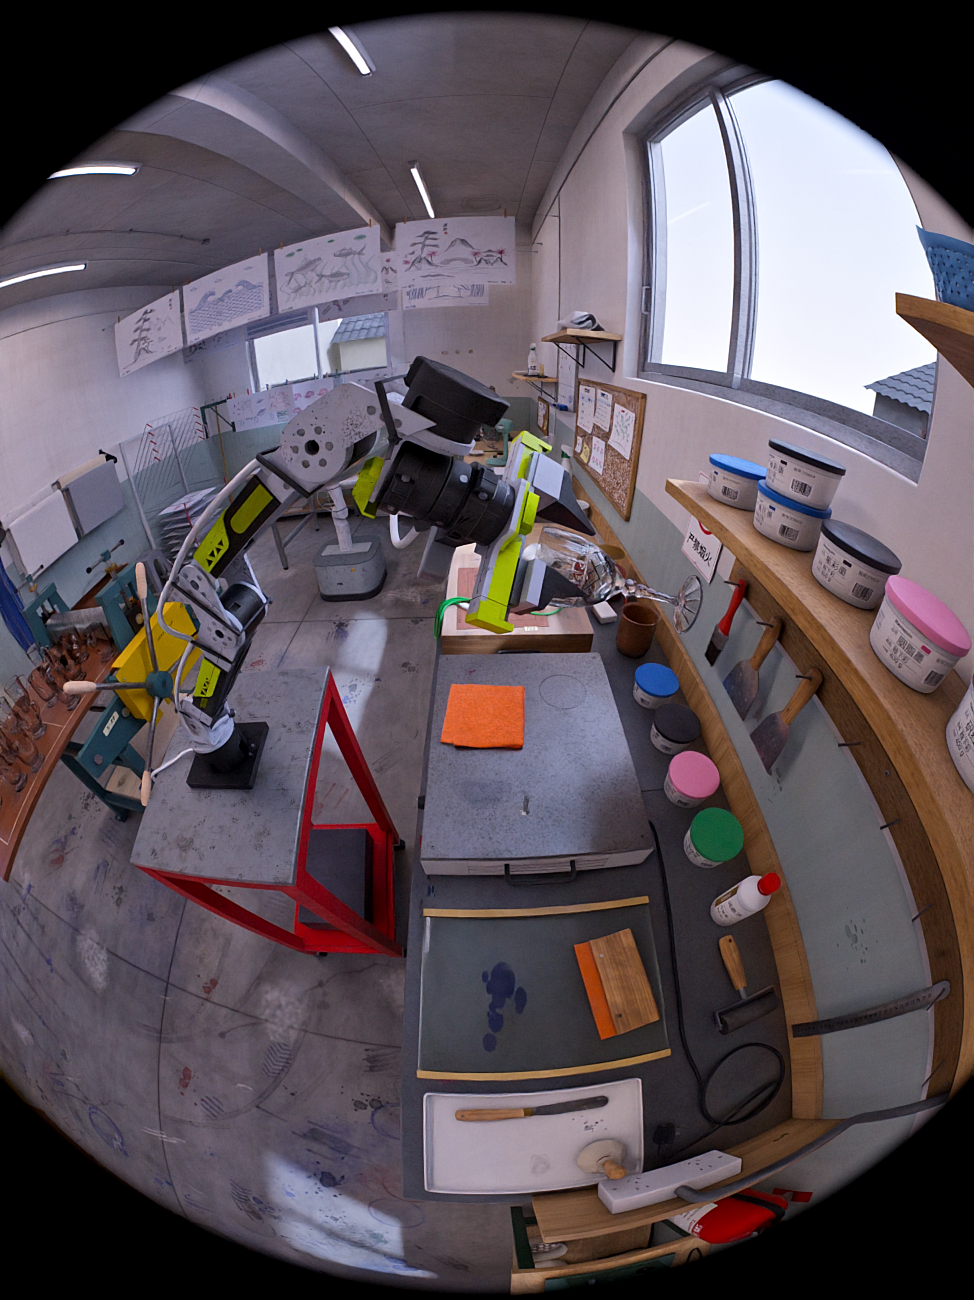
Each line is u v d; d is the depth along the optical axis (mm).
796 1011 317
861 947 267
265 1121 511
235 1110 509
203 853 488
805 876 433
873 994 201
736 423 604
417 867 611
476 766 666
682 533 906
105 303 1315
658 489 1018
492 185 1518
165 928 1031
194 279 2109
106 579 2227
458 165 1196
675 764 688
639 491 1160
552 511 350
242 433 3620
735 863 576
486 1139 256
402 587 2881
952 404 150
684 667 898
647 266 845
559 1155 224
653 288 876
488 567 305
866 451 352
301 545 3540
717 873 568
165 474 2915
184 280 2012
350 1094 687
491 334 3135
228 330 2327
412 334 3109
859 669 228
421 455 258
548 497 330
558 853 544
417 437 240
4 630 1294
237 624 374
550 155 1031
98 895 1033
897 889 247
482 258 1698
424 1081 335
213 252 1686
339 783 1661
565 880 529
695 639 873
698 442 763
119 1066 424
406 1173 194
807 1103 157
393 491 258
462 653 973
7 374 711
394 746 1823
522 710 748
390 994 1003
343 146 768
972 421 130
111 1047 483
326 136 619
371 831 1277
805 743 489
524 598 309
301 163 707
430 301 2594
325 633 2482
